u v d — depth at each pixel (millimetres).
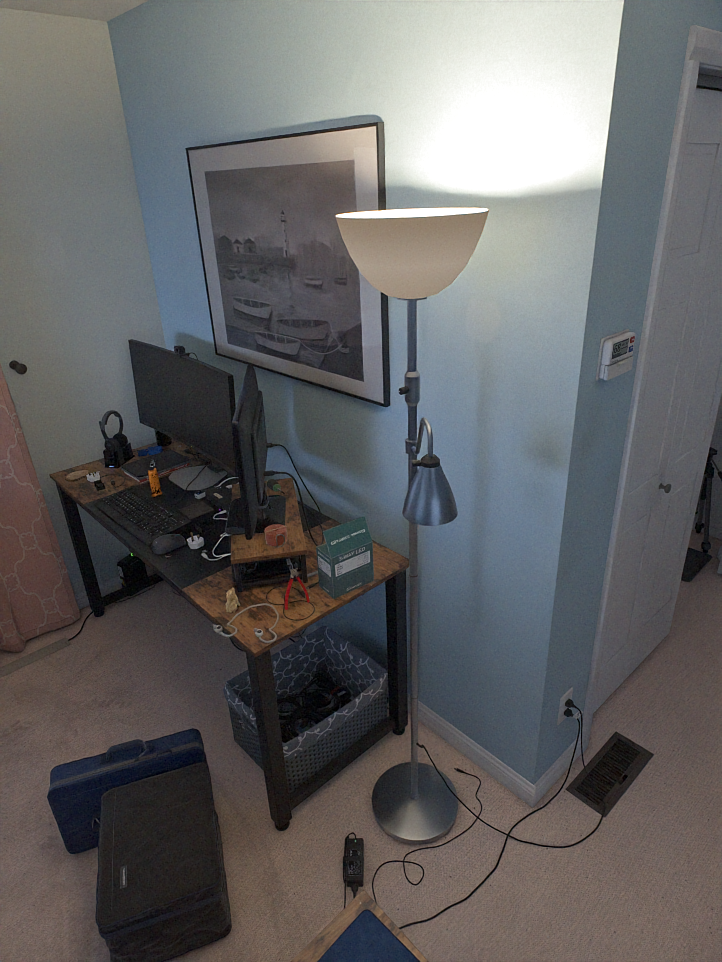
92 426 2838
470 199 1469
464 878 1808
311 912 1741
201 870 1606
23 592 2754
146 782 1848
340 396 2081
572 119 1239
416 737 1884
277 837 1943
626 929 1673
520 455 1599
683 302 1780
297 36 1712
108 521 2286
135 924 1552
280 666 2325
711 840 1883
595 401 1494
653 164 1351
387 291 1276
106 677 2612
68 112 2420
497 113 1351
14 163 2350
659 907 1719
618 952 1625
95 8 2244
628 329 1491
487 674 1974
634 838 1897
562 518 1564
